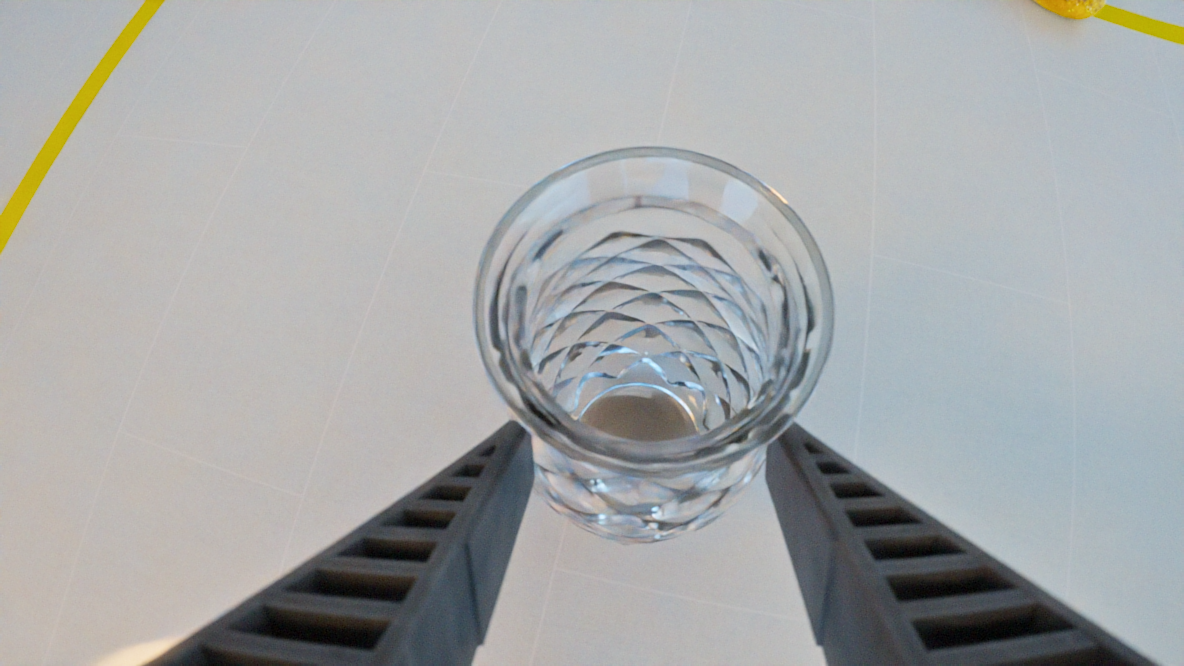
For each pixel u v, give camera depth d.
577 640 0.226
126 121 0.332
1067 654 0.055
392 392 0.263
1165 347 0.255
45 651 0.223
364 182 0.302
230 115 0.325
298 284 0.284
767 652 0.221
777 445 0.125
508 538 0.115
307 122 0.319
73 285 0.291
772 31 0.330
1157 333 0.258
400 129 0.313
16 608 0.230
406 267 0.284
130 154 0.321
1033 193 0.288
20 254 0.301
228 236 0.295
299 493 0.249
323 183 0.304
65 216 0.309
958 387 0.254
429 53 0.333
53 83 0.353
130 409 0.264
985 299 0.268
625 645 0.224
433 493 0.107
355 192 0.301
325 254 0.289
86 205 0.310
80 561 0.238
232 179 0.308
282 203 0.301
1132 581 0.218
